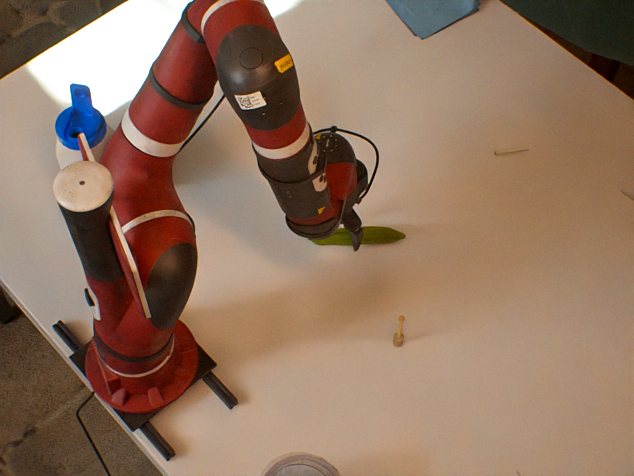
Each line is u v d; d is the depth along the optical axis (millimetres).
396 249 2099
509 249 2100
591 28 456
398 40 2384
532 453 1880
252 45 1397
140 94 1629
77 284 2054
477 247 2102
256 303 2034
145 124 1634
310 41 2381
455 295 2045
